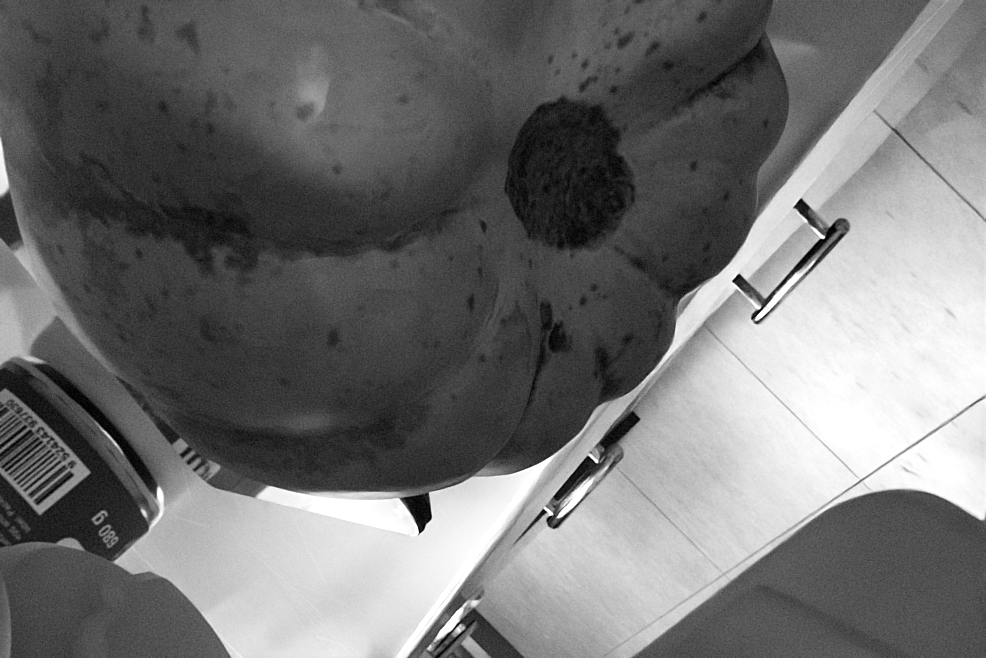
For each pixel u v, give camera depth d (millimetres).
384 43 139
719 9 168
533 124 166
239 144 140
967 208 1633
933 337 1828
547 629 3654
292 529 577
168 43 139
